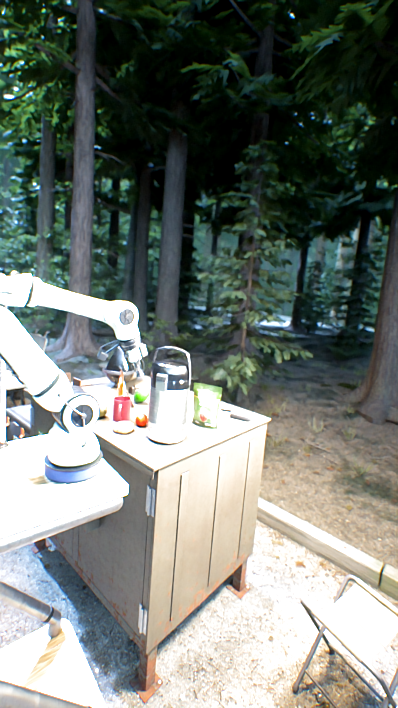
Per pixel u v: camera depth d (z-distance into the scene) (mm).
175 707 1289
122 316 961
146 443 1323
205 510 1430
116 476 1030
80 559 1591
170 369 1289
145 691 1327
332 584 1927
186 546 1365
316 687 1398
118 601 1386
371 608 1343
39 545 2006
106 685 1342
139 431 1432
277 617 1696
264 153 4529
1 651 1299
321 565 2063
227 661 1469
